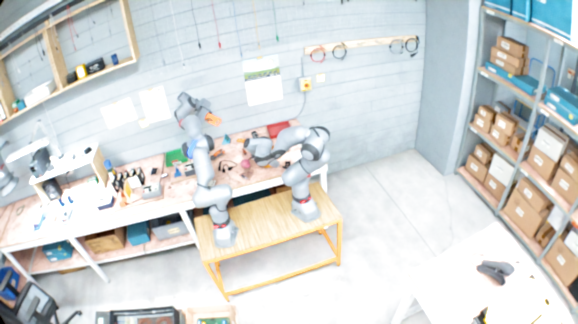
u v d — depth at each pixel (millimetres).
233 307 1360
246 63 2371
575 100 1465
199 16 2024
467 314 1127
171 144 2561
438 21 2422
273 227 2005
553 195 1731
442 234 2495
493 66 2157
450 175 3106
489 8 1874
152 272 2437
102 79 2009
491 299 1151
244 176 2182
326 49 2489
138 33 1925
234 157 2409
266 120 2737
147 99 2254
